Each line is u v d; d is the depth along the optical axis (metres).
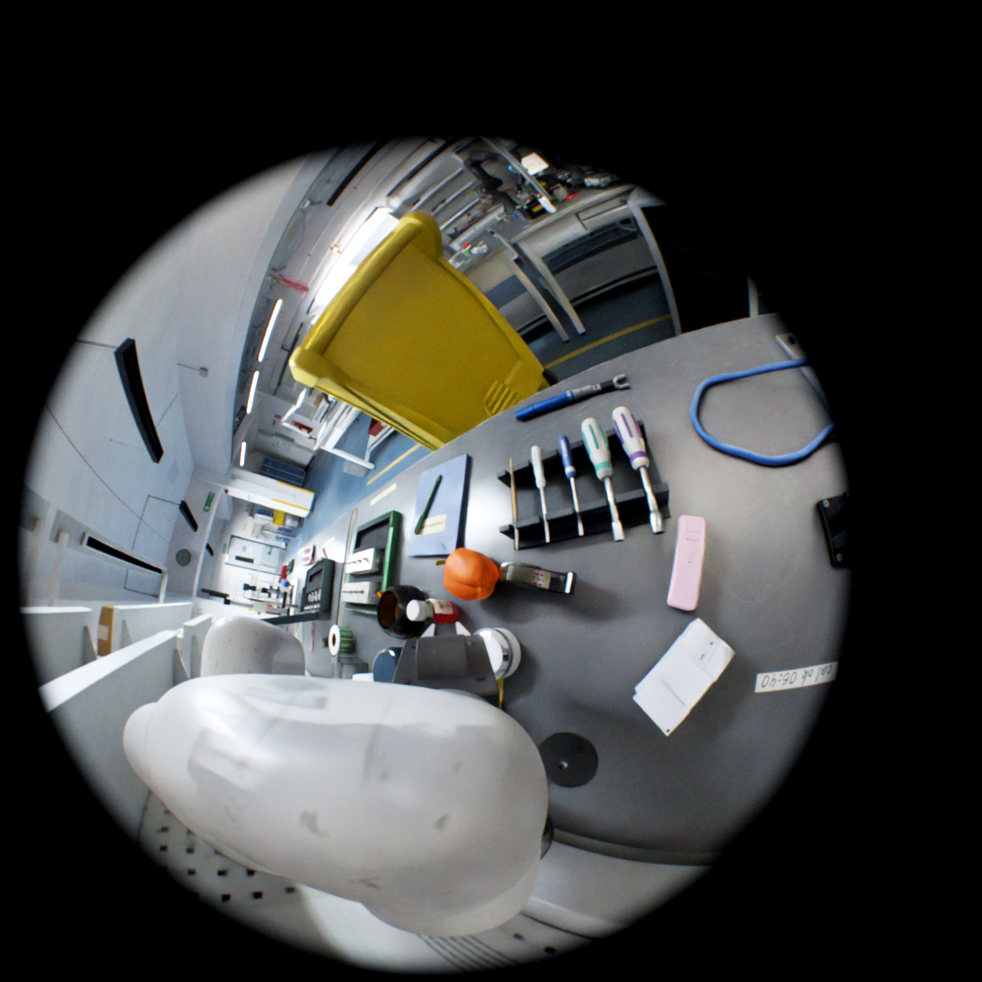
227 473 4.184
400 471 2.550
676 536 0.200
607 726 0.206
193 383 1.826
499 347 0.980
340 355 0.731
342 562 0.892
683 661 0.145
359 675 0.487
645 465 0.204
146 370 0.970
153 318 0.626
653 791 0.131
